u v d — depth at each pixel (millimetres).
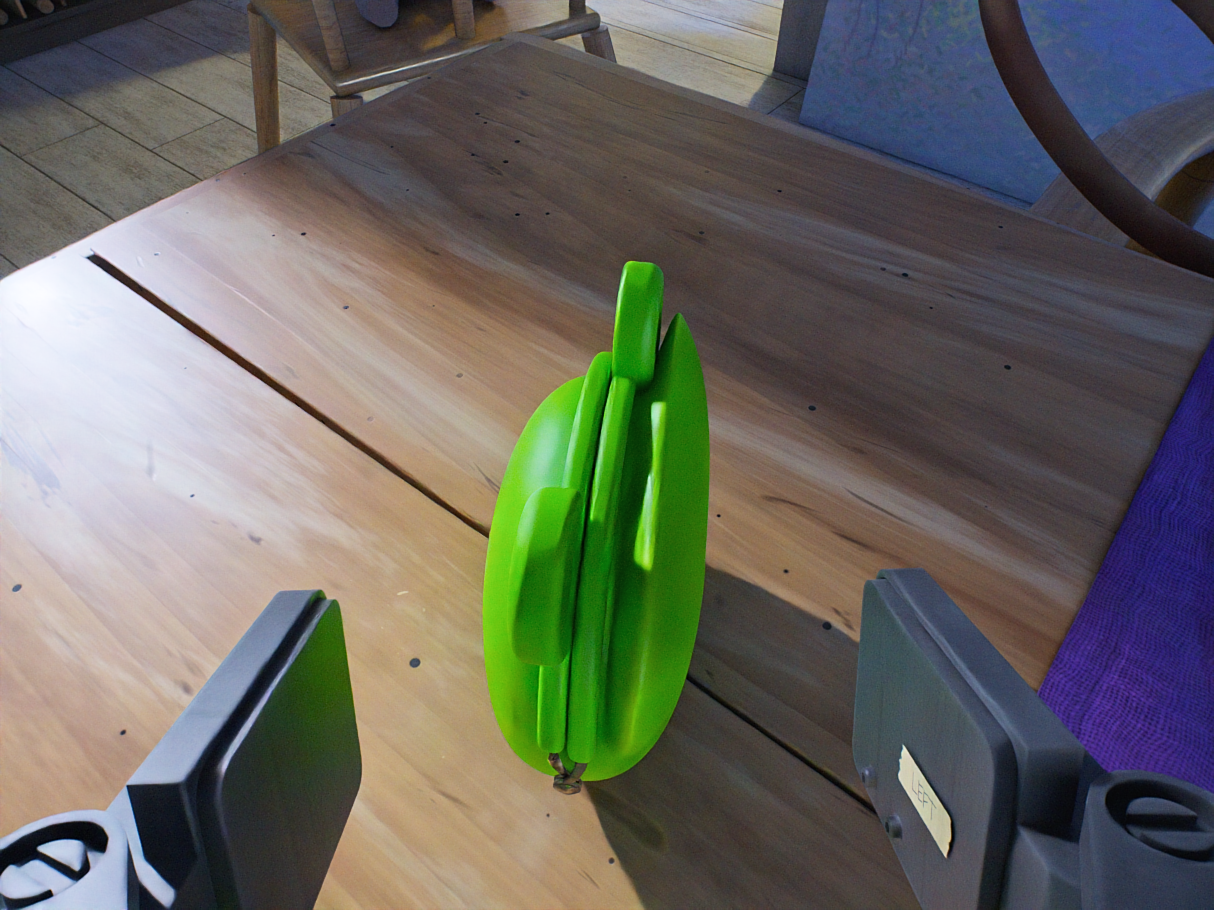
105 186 1791
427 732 201
